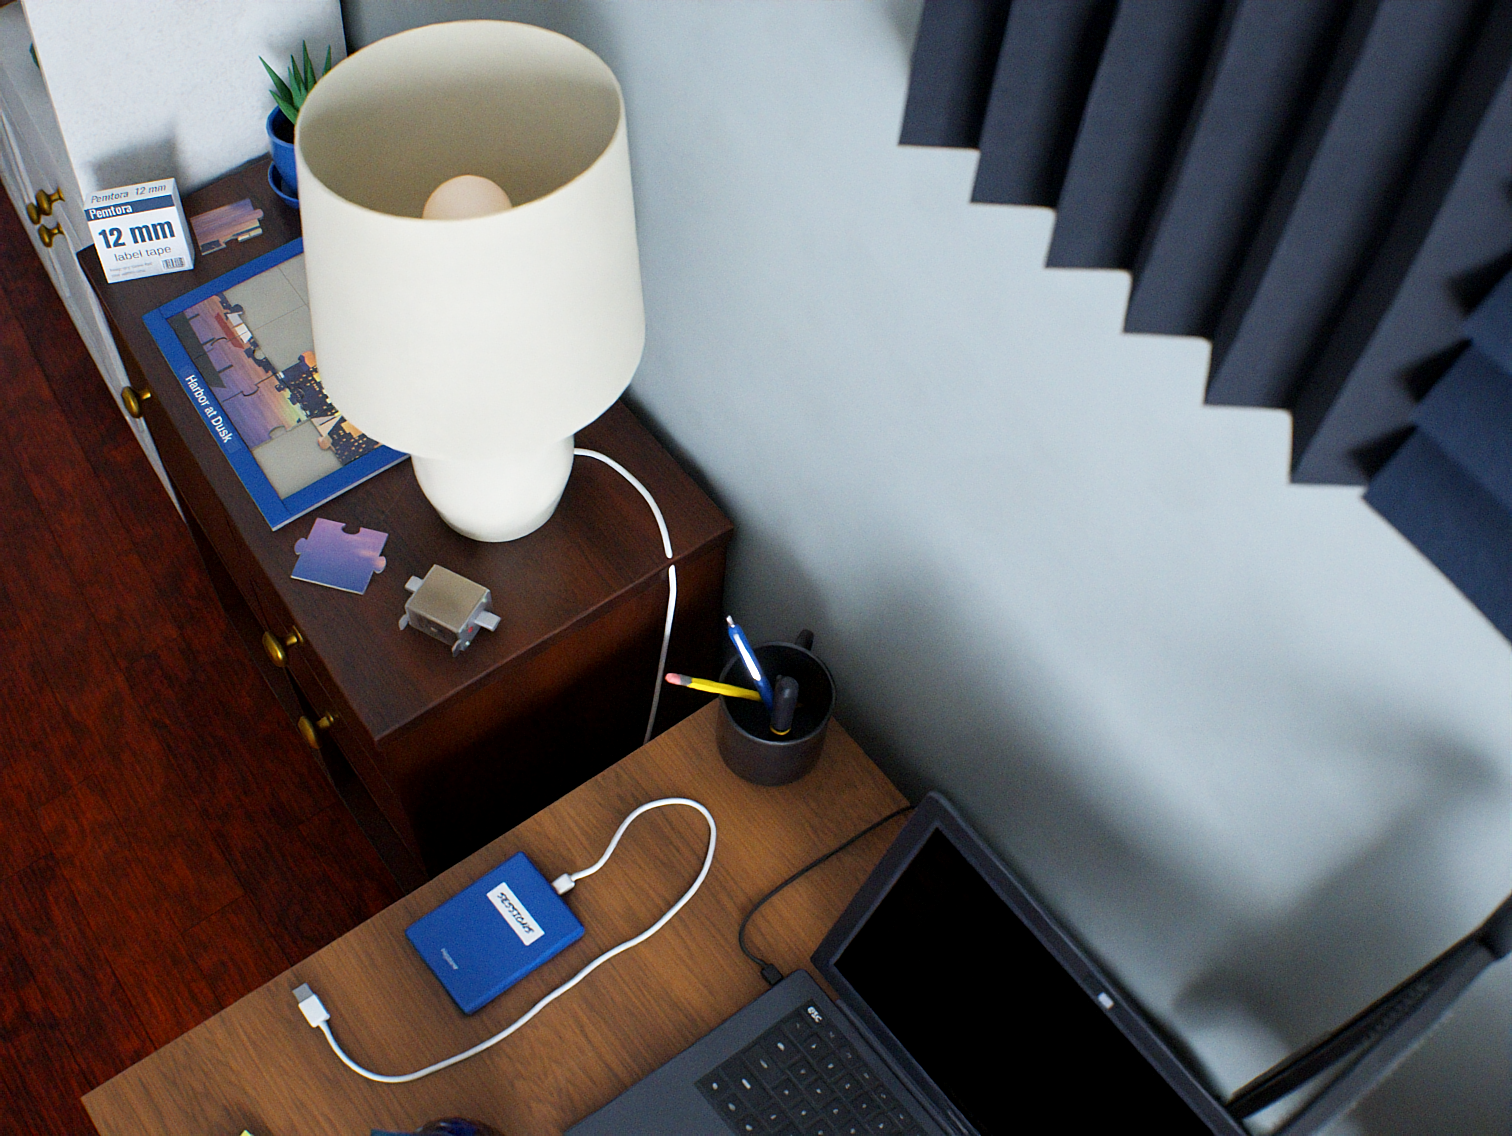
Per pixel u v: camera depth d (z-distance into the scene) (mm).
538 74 922
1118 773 905
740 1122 934
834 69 774
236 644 1954
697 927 1025
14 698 1866
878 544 1017
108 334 1788
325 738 1602
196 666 1927
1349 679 679
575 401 929
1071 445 778
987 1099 898
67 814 1778
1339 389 521
